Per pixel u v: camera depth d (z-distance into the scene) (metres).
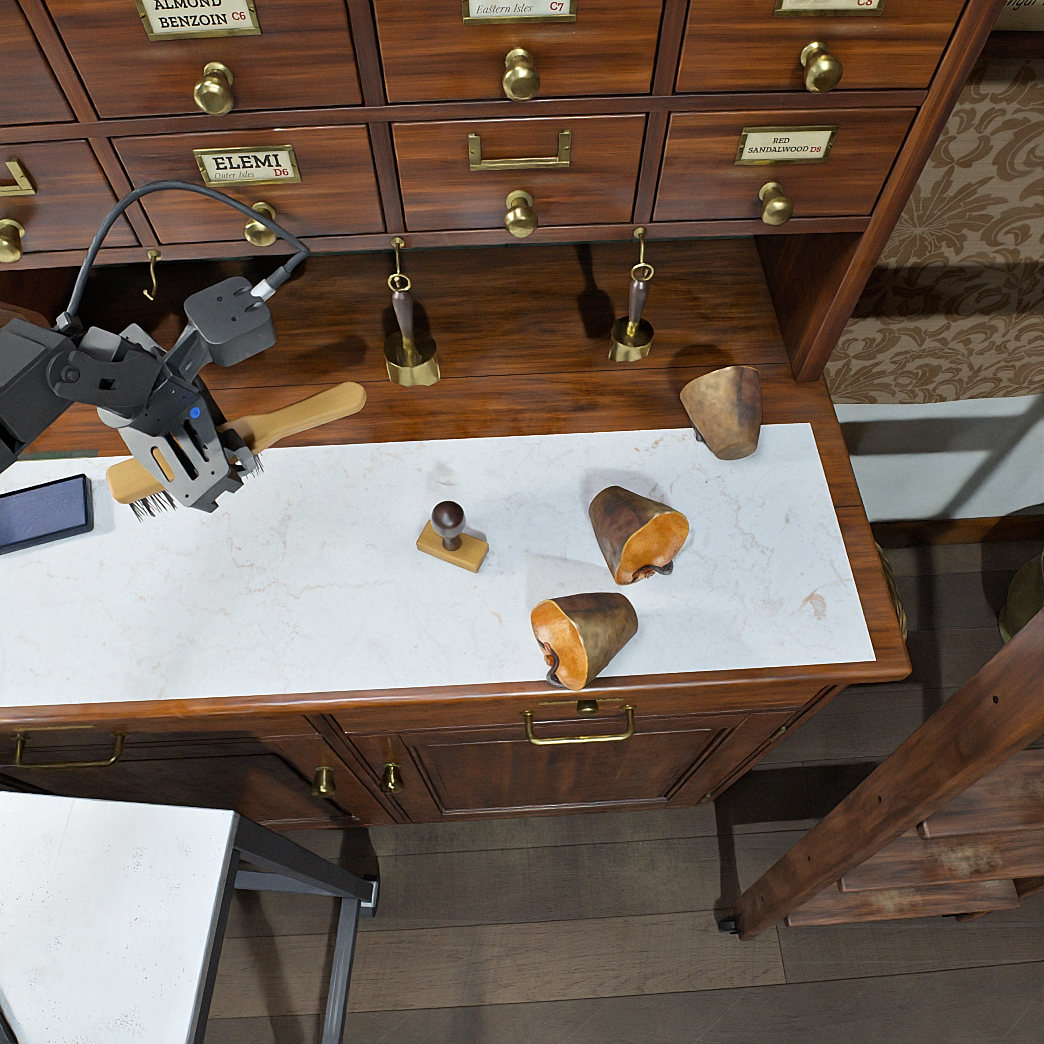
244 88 0.532
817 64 0.511
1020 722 0.571
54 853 0.676
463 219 0.640
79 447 0.812
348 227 0.640
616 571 0.697
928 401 1.300
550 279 0.920
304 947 1.392
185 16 0.488
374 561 0.748
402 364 0.704
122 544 0.757
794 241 0.826
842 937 1.395
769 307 0.898
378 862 1.460
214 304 0.526
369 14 0.495
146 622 0.719
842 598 0.728
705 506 0.774
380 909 1.422
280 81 0.530
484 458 0.802
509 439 0.812
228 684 0.692
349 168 0.592
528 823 1.492
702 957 1.383
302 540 0.758
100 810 0.693
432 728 0.859
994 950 1.381
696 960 1.381
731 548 0.753
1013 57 0.772
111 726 0.791
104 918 0.651
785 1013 1.340
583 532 0.761
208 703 0.684
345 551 0.753
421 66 0.527
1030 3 0.734
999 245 1.010
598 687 0.691
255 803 1.197
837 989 1.356
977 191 0.936
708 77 0.544
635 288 0.668
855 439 1.397
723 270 0.926
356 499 0.780
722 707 0.849
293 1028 1.334
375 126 0.564
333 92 0.539
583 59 0.529
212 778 1.034
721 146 0.593
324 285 0.917
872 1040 1.319
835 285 0.735
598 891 1.435
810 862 0.995
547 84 0.543
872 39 0.525
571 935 1.401
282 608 0.725
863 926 1.403
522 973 1.373
